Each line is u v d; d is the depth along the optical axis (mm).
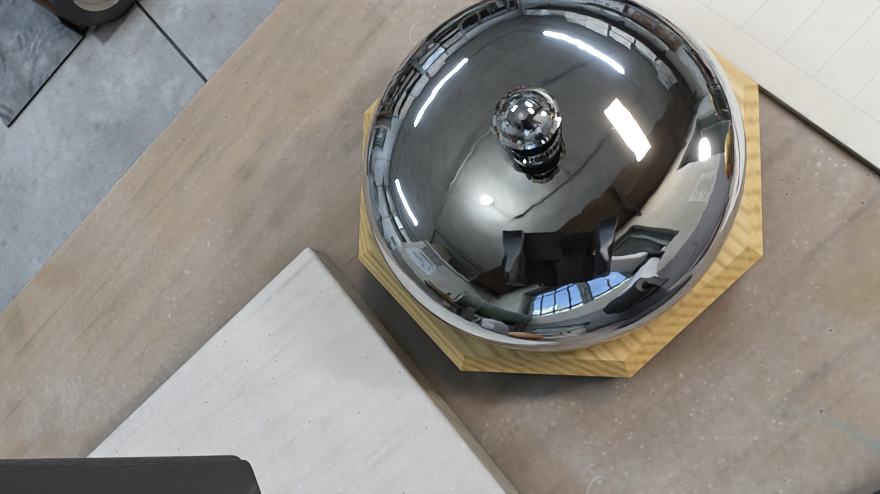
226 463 74
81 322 260
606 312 152
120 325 254
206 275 244
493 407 207
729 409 186
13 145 1432
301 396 211
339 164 231
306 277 214
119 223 259
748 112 167
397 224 168
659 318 168
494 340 166
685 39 153
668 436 190
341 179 231
